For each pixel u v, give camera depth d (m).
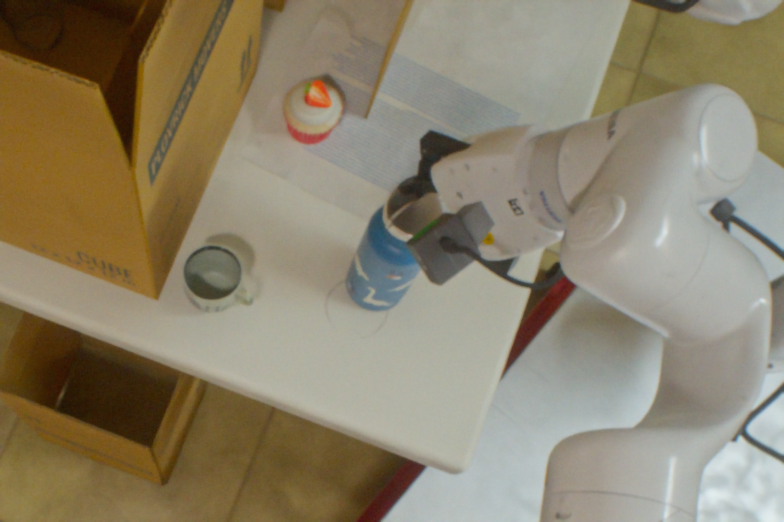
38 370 1.549
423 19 1.110
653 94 1.910
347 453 1.752
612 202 0.556
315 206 1.061
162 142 0.772
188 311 1.034
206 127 0.931
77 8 1.102
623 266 0.547
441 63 1.098
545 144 0.660
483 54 1.101
